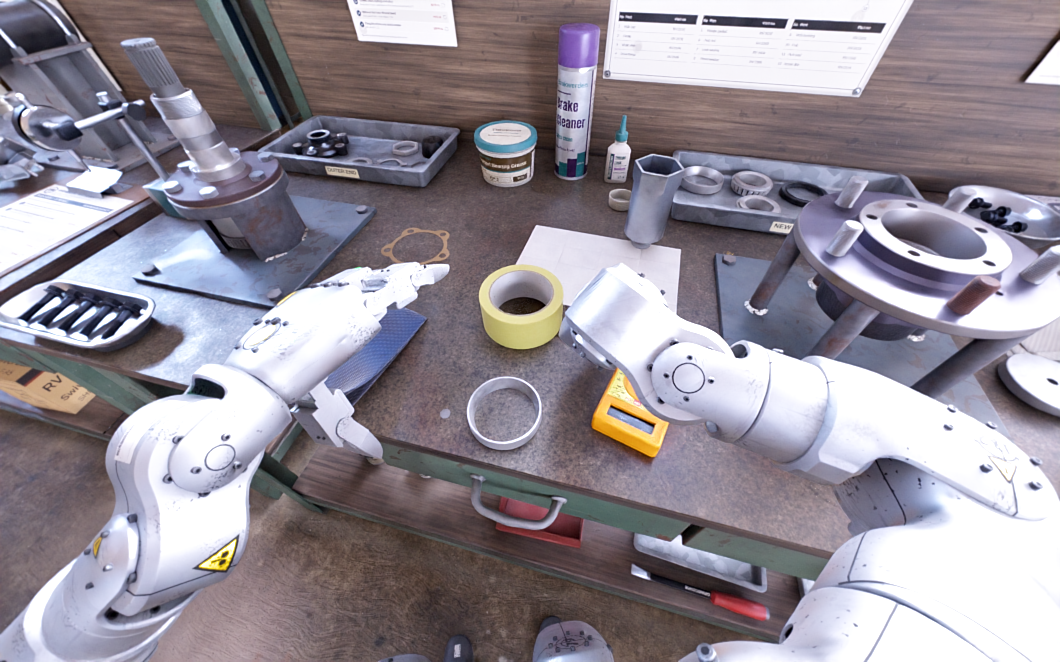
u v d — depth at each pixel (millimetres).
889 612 123
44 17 683
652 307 206
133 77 907
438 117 843
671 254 592
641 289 208
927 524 159
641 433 371
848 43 591
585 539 966
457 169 782
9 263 584
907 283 333
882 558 142
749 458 378
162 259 577
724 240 616
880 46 585
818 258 358
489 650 945
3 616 996
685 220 650
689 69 665
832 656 115
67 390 1184
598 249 601
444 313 512
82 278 564
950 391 416
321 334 238
